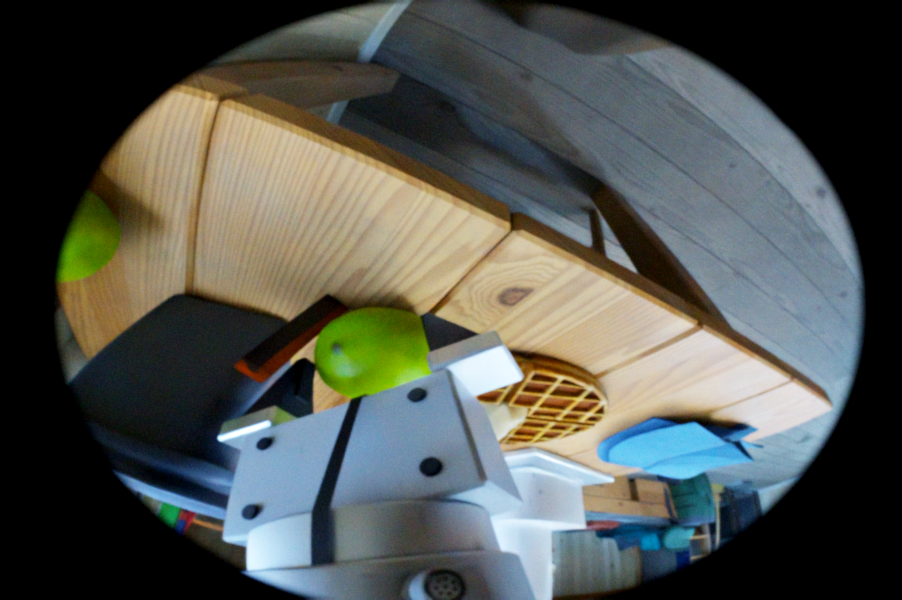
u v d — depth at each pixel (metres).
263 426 0.131
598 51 0.448
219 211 0.160
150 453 0.120
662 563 2.834
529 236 0.161
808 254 0.903
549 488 0.407
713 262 0.971
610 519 2.472
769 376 0.238
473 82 0.658
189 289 0.213
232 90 0.126
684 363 0.231
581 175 0.806
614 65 0.601
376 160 0.138
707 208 0.836
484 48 0.601
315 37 0.391
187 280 0.204
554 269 0.174
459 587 0.052
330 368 0.163
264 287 0.202
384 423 0.106
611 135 0.721
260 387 0.183
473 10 0.536
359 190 0.147
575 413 0.281
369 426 0.107
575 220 0.908
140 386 0.150
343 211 0.156
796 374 0.258
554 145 0.754
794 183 0.739
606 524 2.510
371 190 0.146
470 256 0.171
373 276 0.188
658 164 0.761
